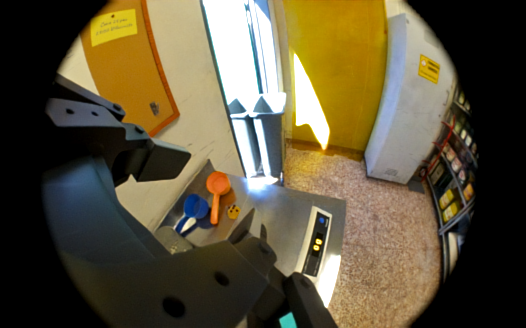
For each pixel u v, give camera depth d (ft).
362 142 5.426
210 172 2.229
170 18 0.912
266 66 4.316
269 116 3.564
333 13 2.527
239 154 3.188
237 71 4.676
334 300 2.374
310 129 6.219
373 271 2.576
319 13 2.729
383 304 1.699
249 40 3.655
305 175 5.587
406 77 1.983
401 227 3.130
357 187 4.736
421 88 1.845
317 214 1.389
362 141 5.396
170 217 1.582
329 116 5.399
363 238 3.397
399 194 3.997
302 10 2.856
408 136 2.952
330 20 2.773
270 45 3.712
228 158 2.835
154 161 0.197
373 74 3.404
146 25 0.699
